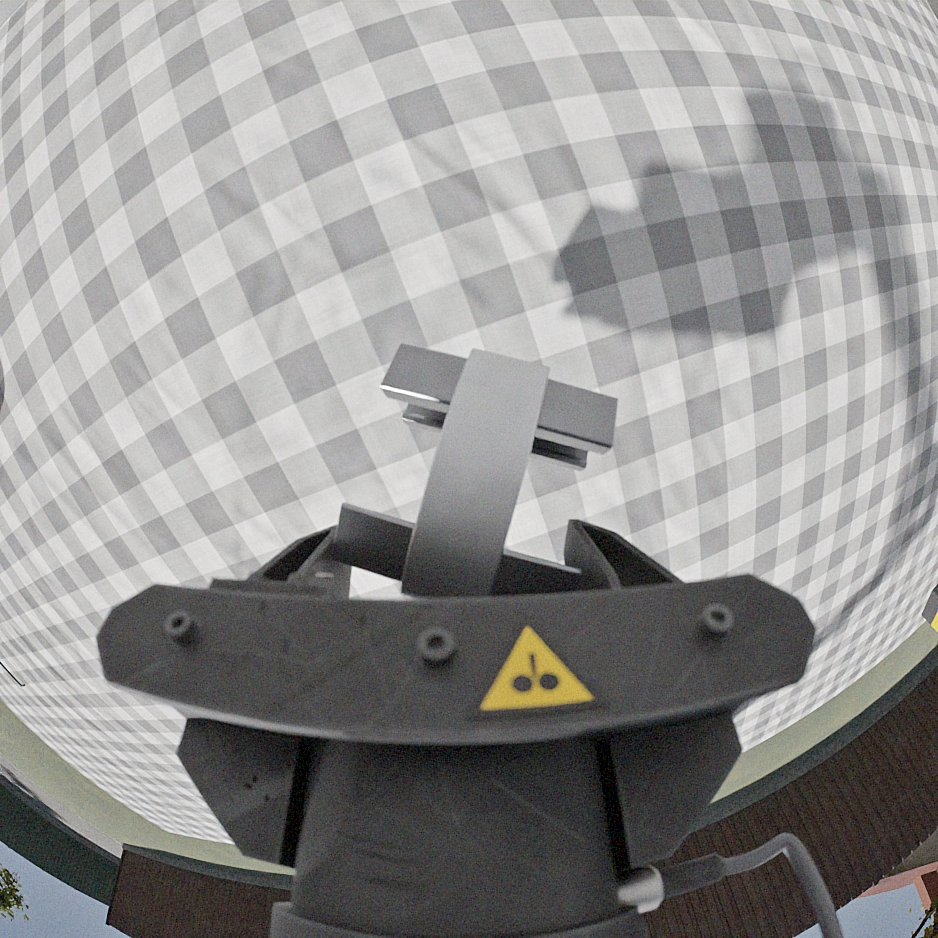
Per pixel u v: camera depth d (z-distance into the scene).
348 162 0.173
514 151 0.177
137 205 0.163
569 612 0.055
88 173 0.145
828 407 0.249
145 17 0.100
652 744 0.064
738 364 0.232
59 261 0.164
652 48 0.147
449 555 0.103
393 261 0.197
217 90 0.142
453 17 0.139
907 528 0.325
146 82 0.127
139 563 0.259
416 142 0.172
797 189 0.183
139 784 0.454
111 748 0.398
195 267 0.185
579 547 0.113
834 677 0.443
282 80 0.147
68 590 0.267
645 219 0.194
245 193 0.172
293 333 0.207
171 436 0.223
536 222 0.193
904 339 0.228
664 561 0.290
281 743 0.066
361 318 0.207
